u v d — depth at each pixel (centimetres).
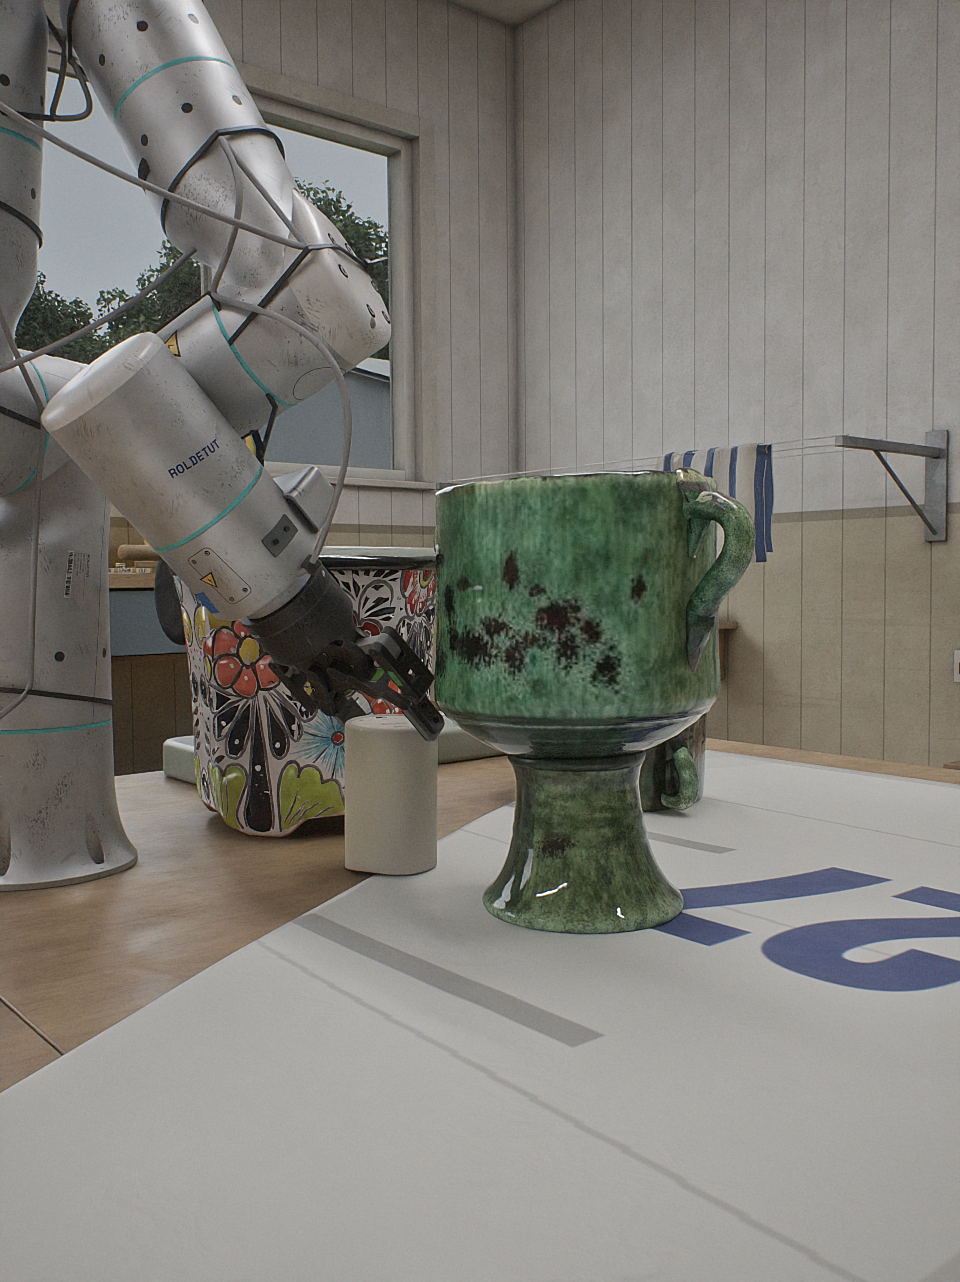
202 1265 39.3
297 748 103.0
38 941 75.4
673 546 73.6
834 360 325.5
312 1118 49.9
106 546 94.9
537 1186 44.3
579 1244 40.4
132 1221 42.1
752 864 93.6
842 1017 61.0
